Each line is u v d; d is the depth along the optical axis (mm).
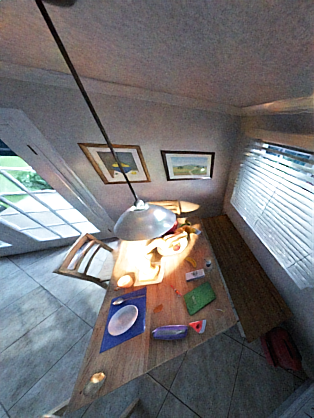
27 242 1592
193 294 953
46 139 1001
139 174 1444
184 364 1040
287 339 1012
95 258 1713
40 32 377
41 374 935
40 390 883
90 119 1005
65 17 301
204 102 1139
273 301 1179
